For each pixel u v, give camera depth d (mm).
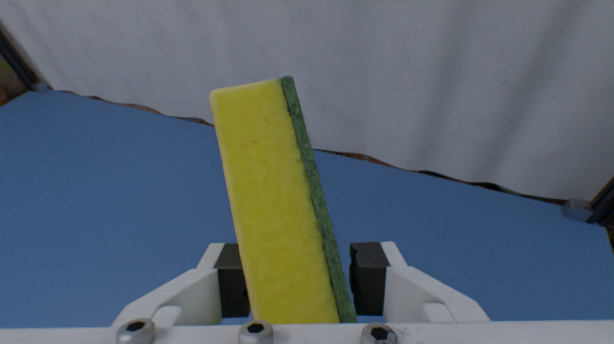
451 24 439
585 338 55
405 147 612
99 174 695
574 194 558
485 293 462
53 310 483
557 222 539
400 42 490
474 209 568
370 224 559
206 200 622
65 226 597
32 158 749
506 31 423
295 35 540
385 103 575
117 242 565
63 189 668
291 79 101
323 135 678
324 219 92
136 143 765
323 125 658
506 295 458
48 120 862
